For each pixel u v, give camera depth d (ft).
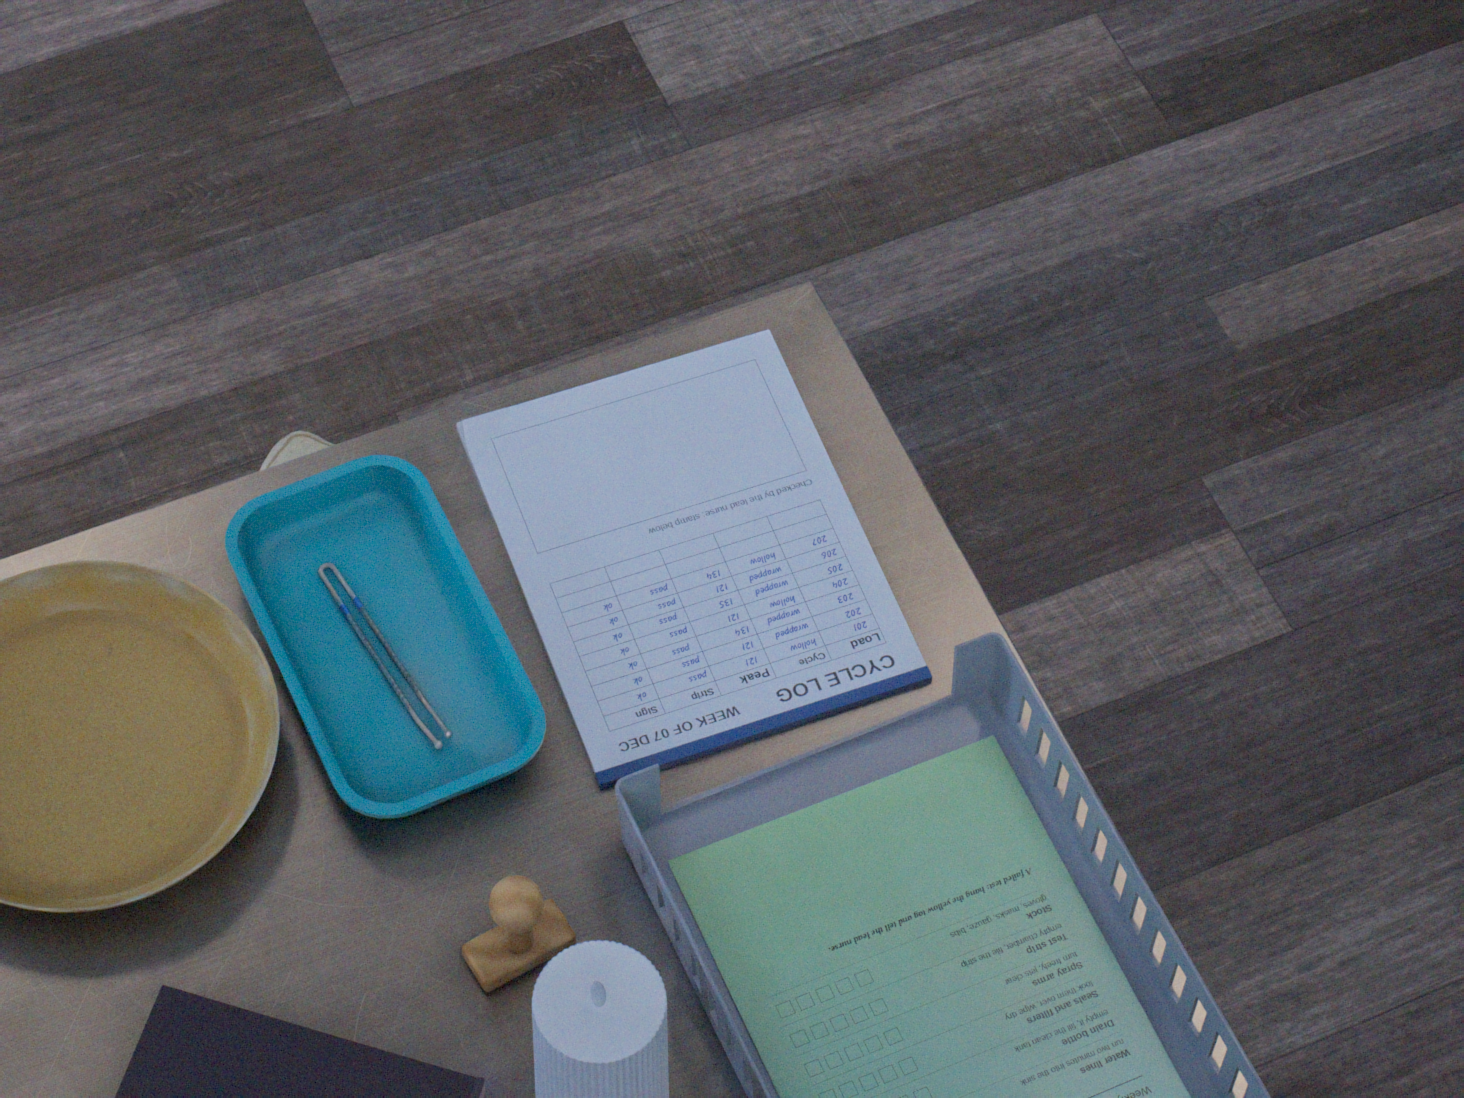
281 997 7.167
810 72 12.516
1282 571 11.246
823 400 8.073
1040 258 12.013
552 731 7.548
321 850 7.373
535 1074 6.806
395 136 12.342
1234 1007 10.321
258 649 7.557
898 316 11.866
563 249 12.041
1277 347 11.782
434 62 12.547
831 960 7.197
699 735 7.515
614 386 8.070
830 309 11.885
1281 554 11.285
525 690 7.497
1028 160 12.272
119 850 7.348
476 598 7.637
